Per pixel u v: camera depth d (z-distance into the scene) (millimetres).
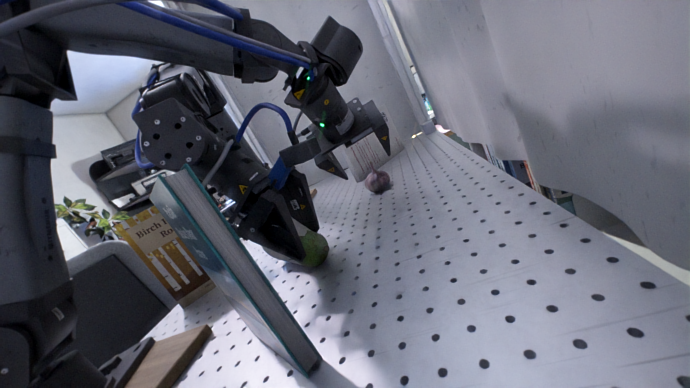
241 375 245
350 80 909
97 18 250
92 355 744
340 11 843
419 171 542
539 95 229
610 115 163
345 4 839
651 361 121
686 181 127
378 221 413
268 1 870
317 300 296
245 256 187
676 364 116
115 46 275
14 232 231
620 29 127
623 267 165
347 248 379
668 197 138
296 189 398
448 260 250
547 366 138
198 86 383
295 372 217
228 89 936
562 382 129
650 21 113
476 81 361
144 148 254
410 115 929
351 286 289
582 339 141
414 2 494
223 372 261
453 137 1116
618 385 119
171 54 292
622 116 149
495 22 235
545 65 206
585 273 174
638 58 124
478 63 342
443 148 612
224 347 301
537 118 245
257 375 235
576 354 136
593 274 170
